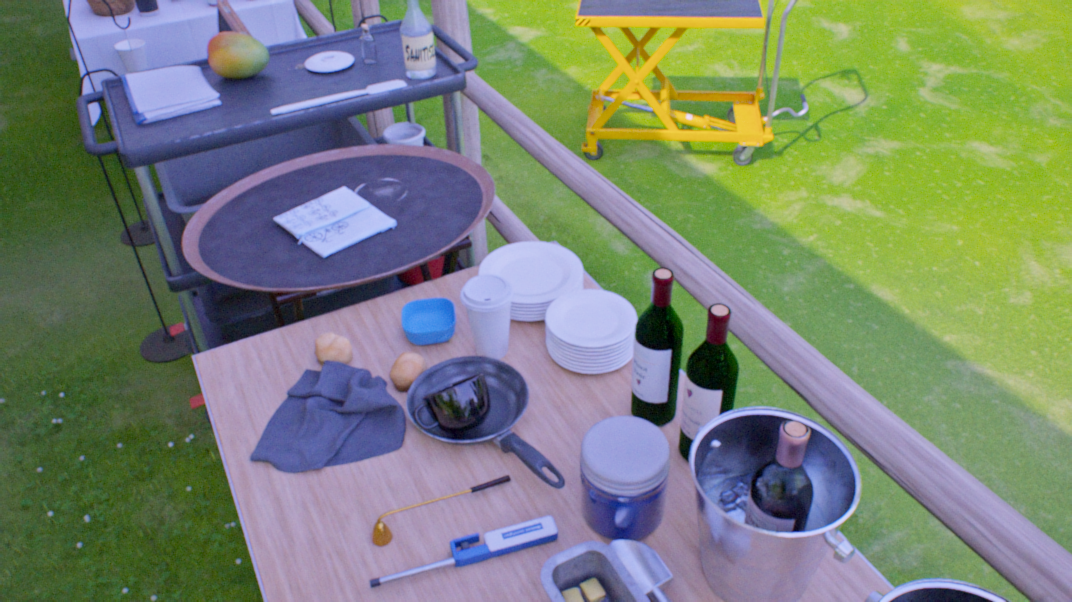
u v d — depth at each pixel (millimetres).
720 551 1078
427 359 1560
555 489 1313
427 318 1641
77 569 2126
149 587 2079
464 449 1384
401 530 1262
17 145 3982
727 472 1190
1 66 4740
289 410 1465
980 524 1215
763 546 1015
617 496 1171
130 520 2241
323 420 1421
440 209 1883
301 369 1549
